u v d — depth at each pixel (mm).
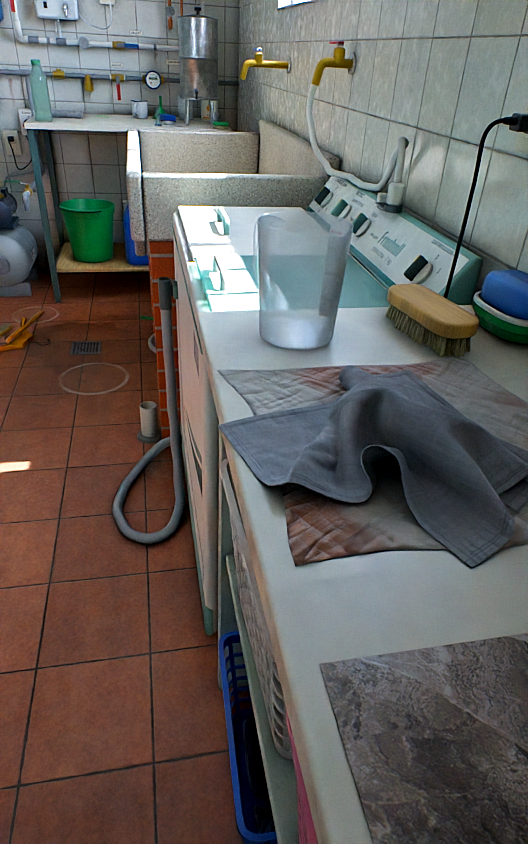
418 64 1134
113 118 2902
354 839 261
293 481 448
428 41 1090
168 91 3066
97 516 1684
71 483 1804
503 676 334
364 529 434
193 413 1234
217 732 1164
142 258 3060
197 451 1181
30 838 992
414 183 1184
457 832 265
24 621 1365
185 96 2729
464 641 355
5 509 1689
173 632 1360
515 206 869
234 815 1038
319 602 375
